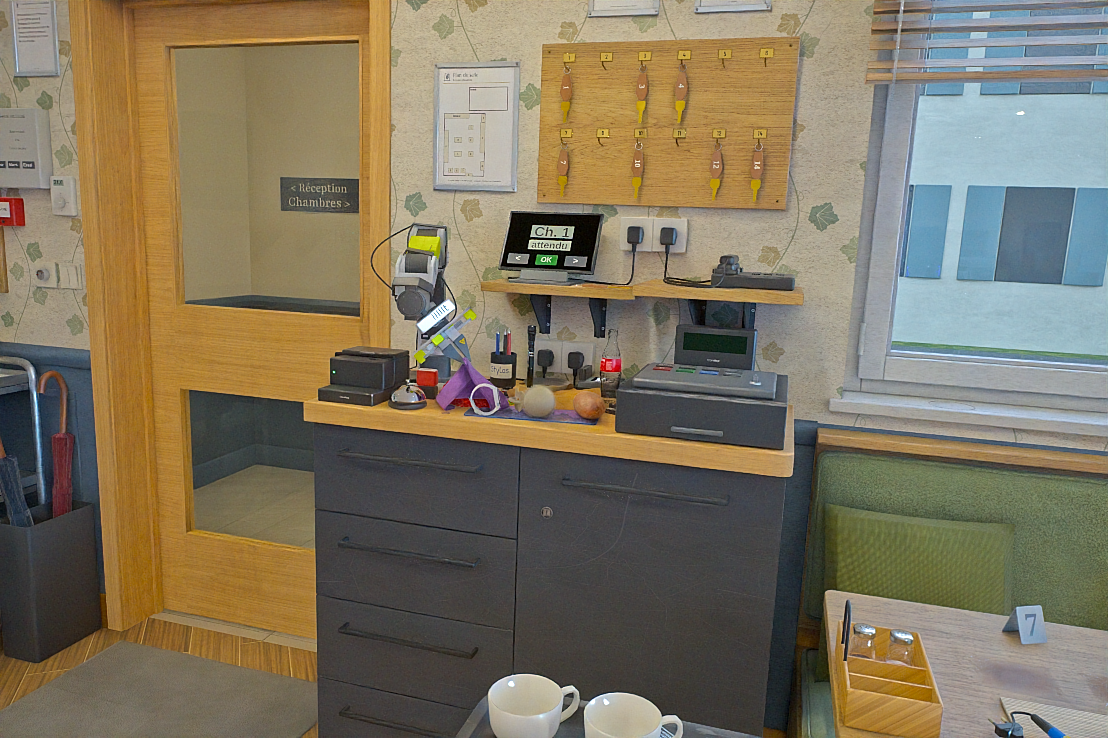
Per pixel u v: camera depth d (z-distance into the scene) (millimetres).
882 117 1902
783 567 2024
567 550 1669
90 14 2363
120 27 2469
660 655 1646
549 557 1683
